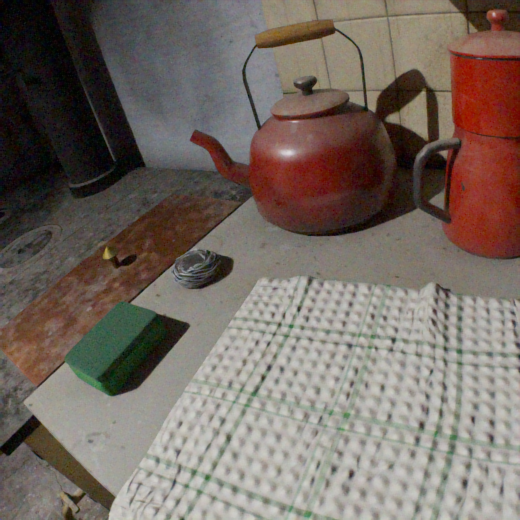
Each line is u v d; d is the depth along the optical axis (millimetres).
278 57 616
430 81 503
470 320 342
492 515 209
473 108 330
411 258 433
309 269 461
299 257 483
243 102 724
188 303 464
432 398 293
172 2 660
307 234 518
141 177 938
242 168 550
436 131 544
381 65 530
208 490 276
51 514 1107
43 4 708
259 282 459
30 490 1192
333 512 243
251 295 445
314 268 460
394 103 556
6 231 912
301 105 462
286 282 447
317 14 532
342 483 258
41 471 1254
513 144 328
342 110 464
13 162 1249
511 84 295
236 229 571
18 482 1225
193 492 277
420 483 243
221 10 619
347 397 315
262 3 567
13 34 707
